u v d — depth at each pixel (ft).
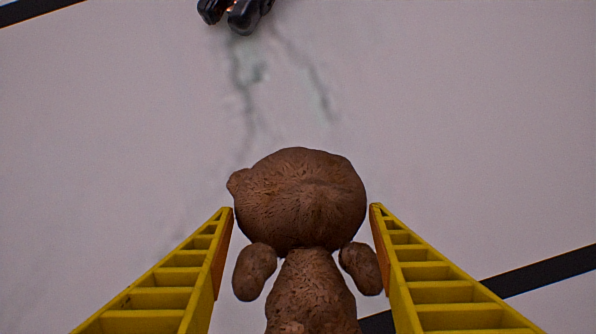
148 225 1.351
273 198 0.638
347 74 1.354
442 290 0.484
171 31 1.382
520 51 1.338
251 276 0.618
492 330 0.415
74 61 1.388
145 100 1.373
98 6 1.395
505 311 0.443
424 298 0.488
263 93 1.360
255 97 1.361
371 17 1.361
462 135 1.331
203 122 1.362
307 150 0.705
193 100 1.367
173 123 1.366
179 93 1.370
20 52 1.397
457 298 0.488
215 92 1.366
